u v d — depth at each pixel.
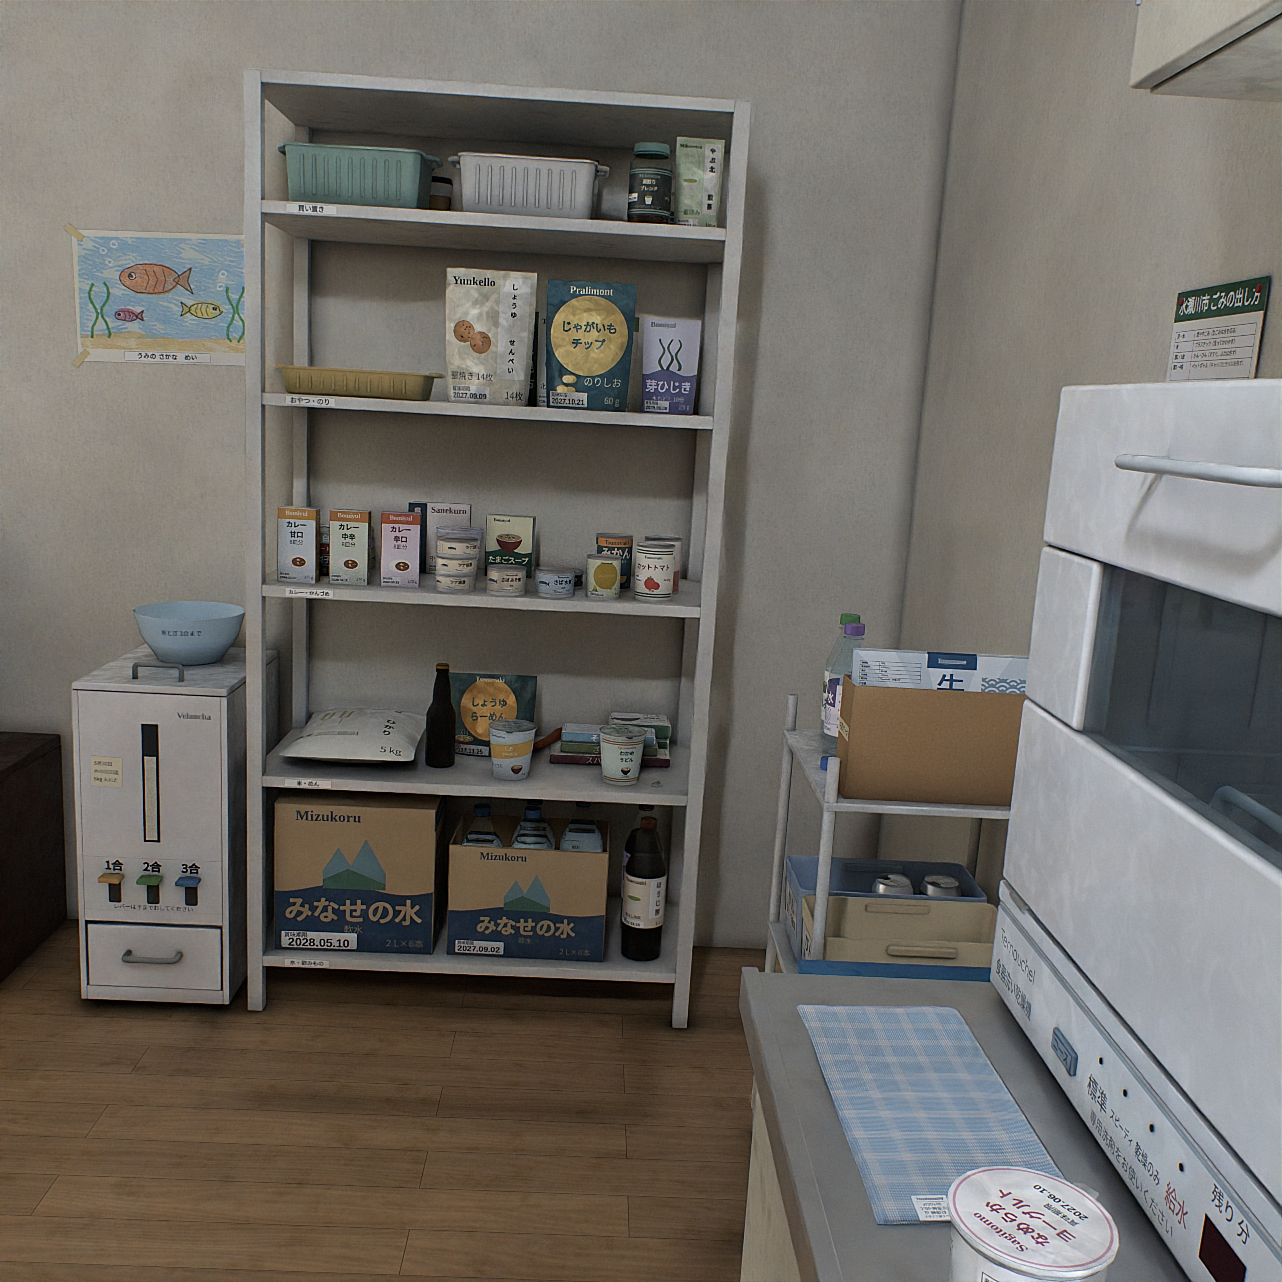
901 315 2.862
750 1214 1.118
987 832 2.280
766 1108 0.926
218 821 2.601
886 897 2.066
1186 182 1.619
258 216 2.385
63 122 2.745
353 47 2.727
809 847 3.111
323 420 2.882
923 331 2.871
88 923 2.642
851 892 2.064
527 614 2.981
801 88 2.762
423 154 2.442
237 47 2.722
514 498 2.926
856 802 1.812
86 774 2.575
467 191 2.440
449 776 2.673
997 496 2.320
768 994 1.061
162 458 2.892
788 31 2.739
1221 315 1.501
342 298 2.830
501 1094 2.435
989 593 2.338
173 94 2.739
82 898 2.628
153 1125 2.270
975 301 2.521
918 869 2.229
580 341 2.518
